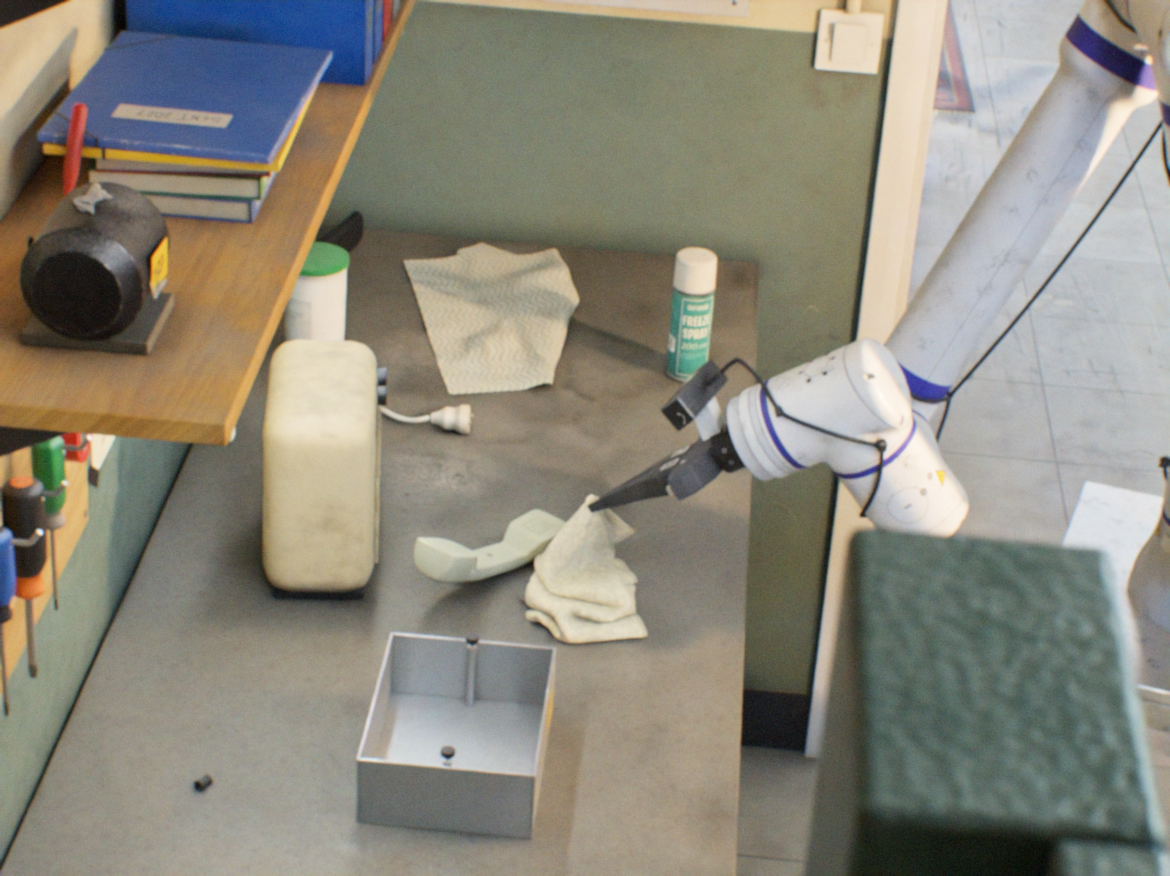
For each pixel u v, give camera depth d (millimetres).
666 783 2475
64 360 1908
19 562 2115
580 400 3174
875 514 2597
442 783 2362
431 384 3189
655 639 2701
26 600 2151
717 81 3451
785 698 3933
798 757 3964
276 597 2726
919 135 3465
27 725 2369
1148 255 5764
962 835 236
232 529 2850
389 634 2680
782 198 3527
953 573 274
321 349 2755
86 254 1867
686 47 3431
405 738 2511
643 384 3222
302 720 2533
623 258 3559
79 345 1922
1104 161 6257
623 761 2503
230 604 2714
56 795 2403
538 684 2562
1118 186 2542
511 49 3453
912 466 2563
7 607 2058
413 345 3282
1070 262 5704
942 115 6473
